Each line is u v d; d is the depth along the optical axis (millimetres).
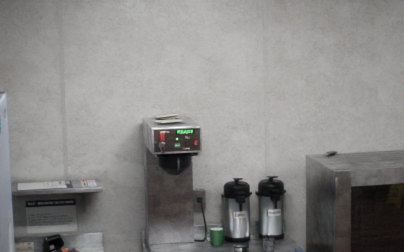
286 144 5571
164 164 4932
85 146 5360
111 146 5387
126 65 5345
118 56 5331
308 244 5473
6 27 5198
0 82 5230
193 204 5298
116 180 5416
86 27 5279
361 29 5568
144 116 5400
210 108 5463
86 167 5376
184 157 4926
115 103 5361
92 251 5330
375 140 5669
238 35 5440
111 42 5314
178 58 5394
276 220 5409
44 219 5365
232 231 5382
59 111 5309
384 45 5606
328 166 5032
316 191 5260
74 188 5111
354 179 4918
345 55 5570
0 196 2666
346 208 4929
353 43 5570
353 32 5561
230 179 5536
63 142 5333
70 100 5313
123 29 5317
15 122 5272
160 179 5242
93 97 5334
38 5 5215
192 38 5394
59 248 5215
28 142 5299
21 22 5210
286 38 5493
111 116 5366
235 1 5412
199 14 5384
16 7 5195
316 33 5521
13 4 5190
